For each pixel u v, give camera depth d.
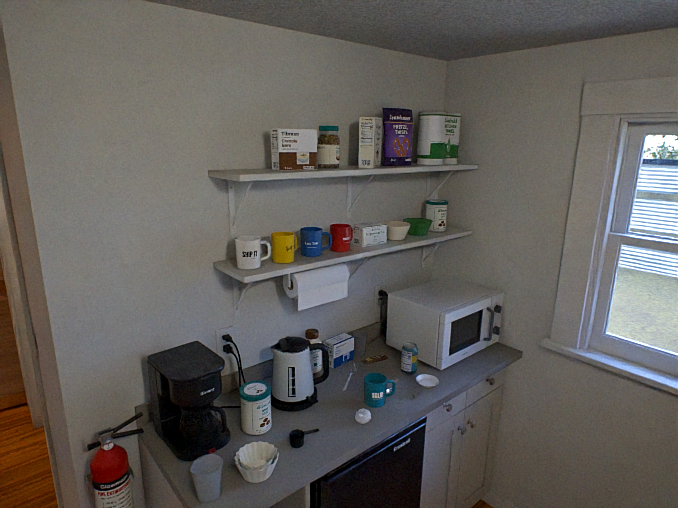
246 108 1.489
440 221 2.055
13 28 1.062
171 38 1.294
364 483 1.464
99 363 1.347
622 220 1.721
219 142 1.452
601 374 1.774
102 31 1.180
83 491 1.393
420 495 1.717
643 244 1.636
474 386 1.928
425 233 1.986
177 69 1.322
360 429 1.454
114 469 1.313
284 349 1.526
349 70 1.735
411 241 1.868
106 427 1.400
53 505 2.249
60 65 1.136
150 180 1.336
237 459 1.243
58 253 1.218
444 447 1.882
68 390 1.305
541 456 2.032
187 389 1.249
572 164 1.737
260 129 1.538
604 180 1.645
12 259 2.574
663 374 1.627
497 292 2.014
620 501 1.792
